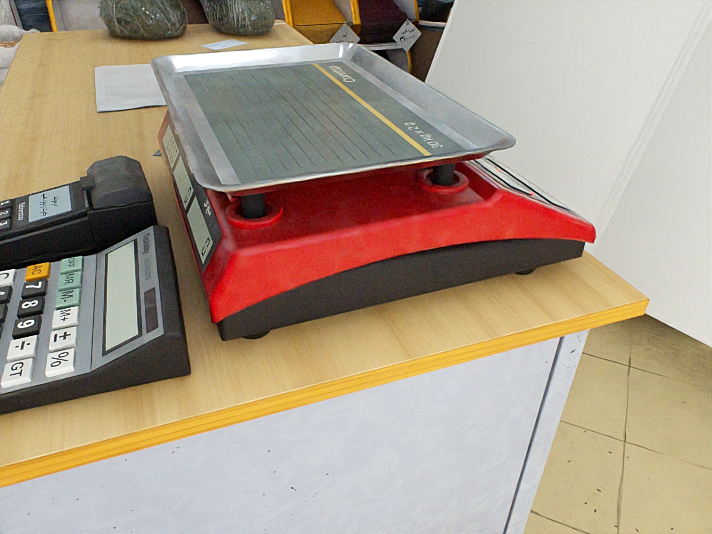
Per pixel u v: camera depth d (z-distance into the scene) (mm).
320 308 434
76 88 944
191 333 444
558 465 1233
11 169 683
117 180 523
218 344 434
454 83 1875
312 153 431
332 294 431
